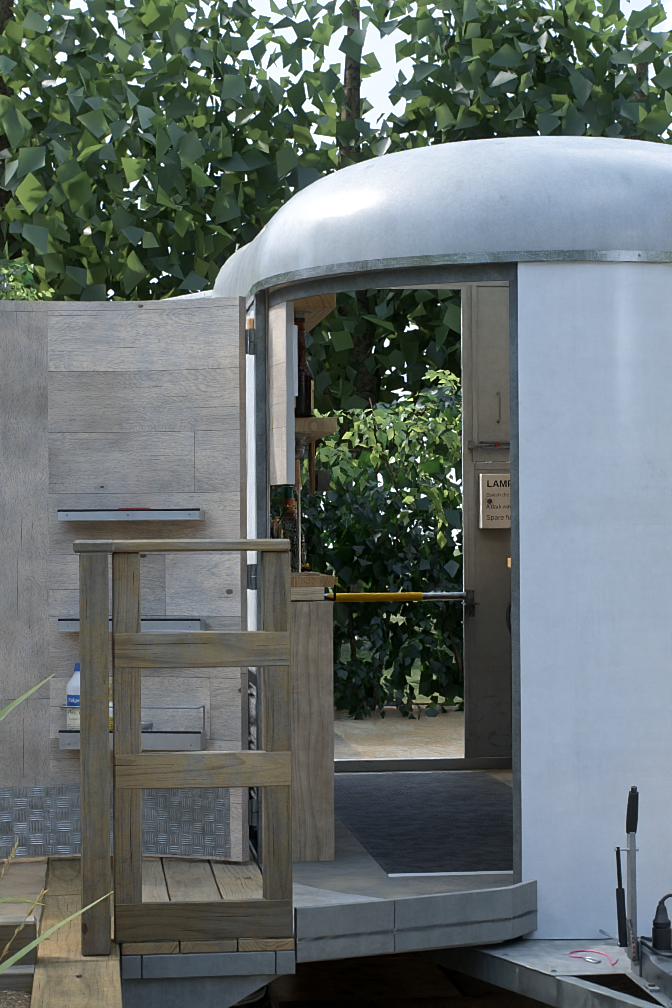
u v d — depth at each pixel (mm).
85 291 23917
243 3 26943
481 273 5625
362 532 16687
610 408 5562
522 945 5476
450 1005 6361
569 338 5556
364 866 6241
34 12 24140
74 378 6398
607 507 5558
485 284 8779
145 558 6385
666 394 5597
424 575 16371
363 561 16321
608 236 5561
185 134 24247
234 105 26449
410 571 16232
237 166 25270
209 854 6314
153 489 6382
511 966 5287
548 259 5548
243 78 25119
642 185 5623
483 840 6724
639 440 5575
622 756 5557
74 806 6384
